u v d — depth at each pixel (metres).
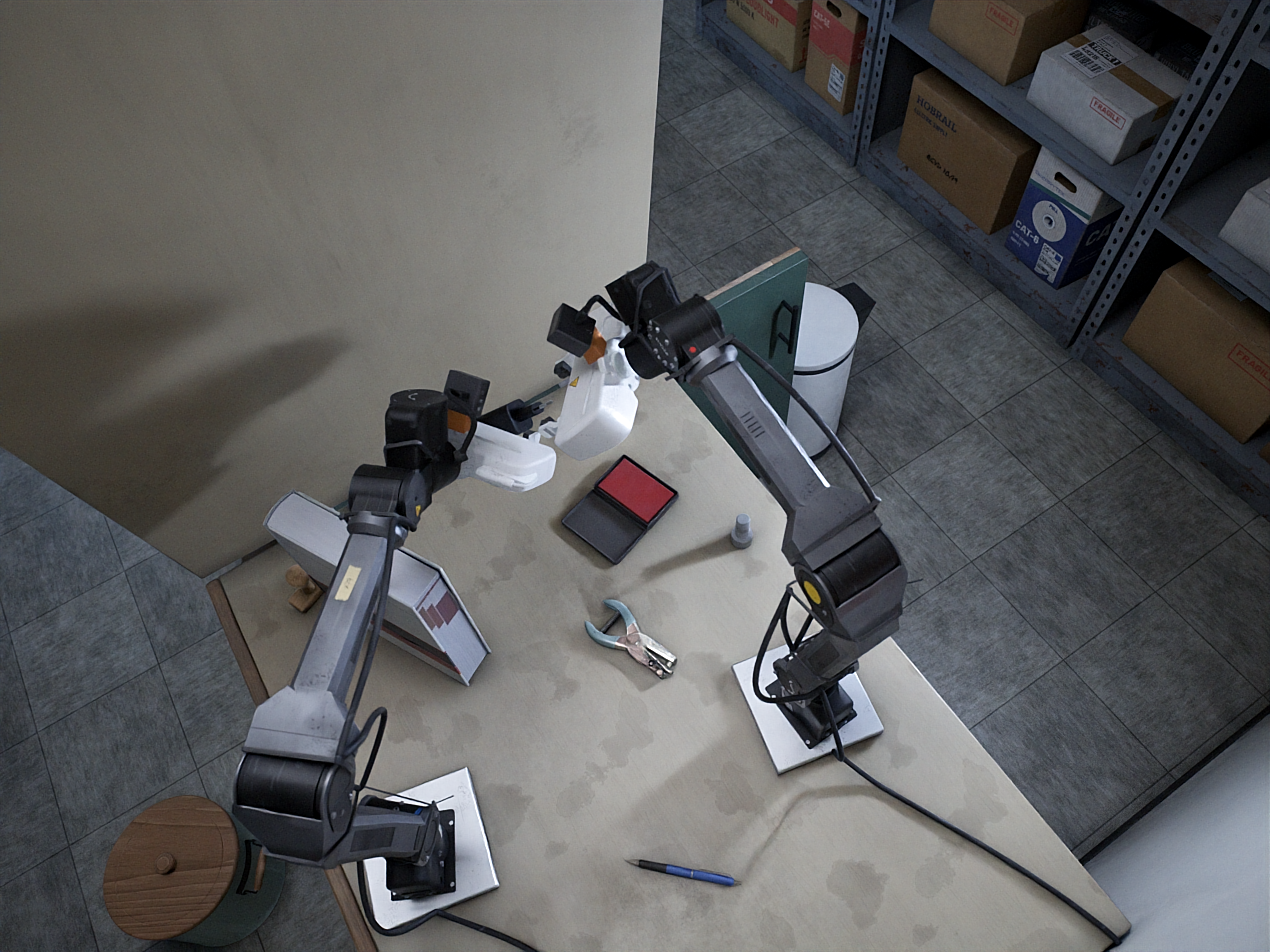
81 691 2.291
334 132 0.826
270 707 0.787
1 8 0.592
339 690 0.803
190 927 1.759
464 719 1.234
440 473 0.972
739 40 3.300
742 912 1.093
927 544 2.350
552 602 1.313
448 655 1.154
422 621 1.051
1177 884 1.119
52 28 0.619
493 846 1.149
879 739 1.186
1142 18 2.367
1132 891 1.273
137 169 0.743
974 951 1.057
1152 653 2.170
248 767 0.768
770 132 3.186
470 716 1.236
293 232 0.897
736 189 3.053
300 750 0.769
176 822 1.860
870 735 1.175
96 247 0.782
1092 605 2.239
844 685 1.209
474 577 1.341
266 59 0.729
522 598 1.319
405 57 0.803
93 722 2.247
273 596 1.346
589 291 1.317
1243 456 2.311
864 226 2.931
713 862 1.123
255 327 0.977
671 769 1.183
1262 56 1.767
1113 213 2.420
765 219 2.974
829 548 0.827
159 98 0.704
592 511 1.381
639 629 1.284
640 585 1.318
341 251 0.957
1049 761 2.060
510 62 0.877
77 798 2.155
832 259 2.868
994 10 2.315
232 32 0.694
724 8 3.403
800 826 1.138
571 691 1.244
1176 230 2.124
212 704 2.252
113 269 0.811
